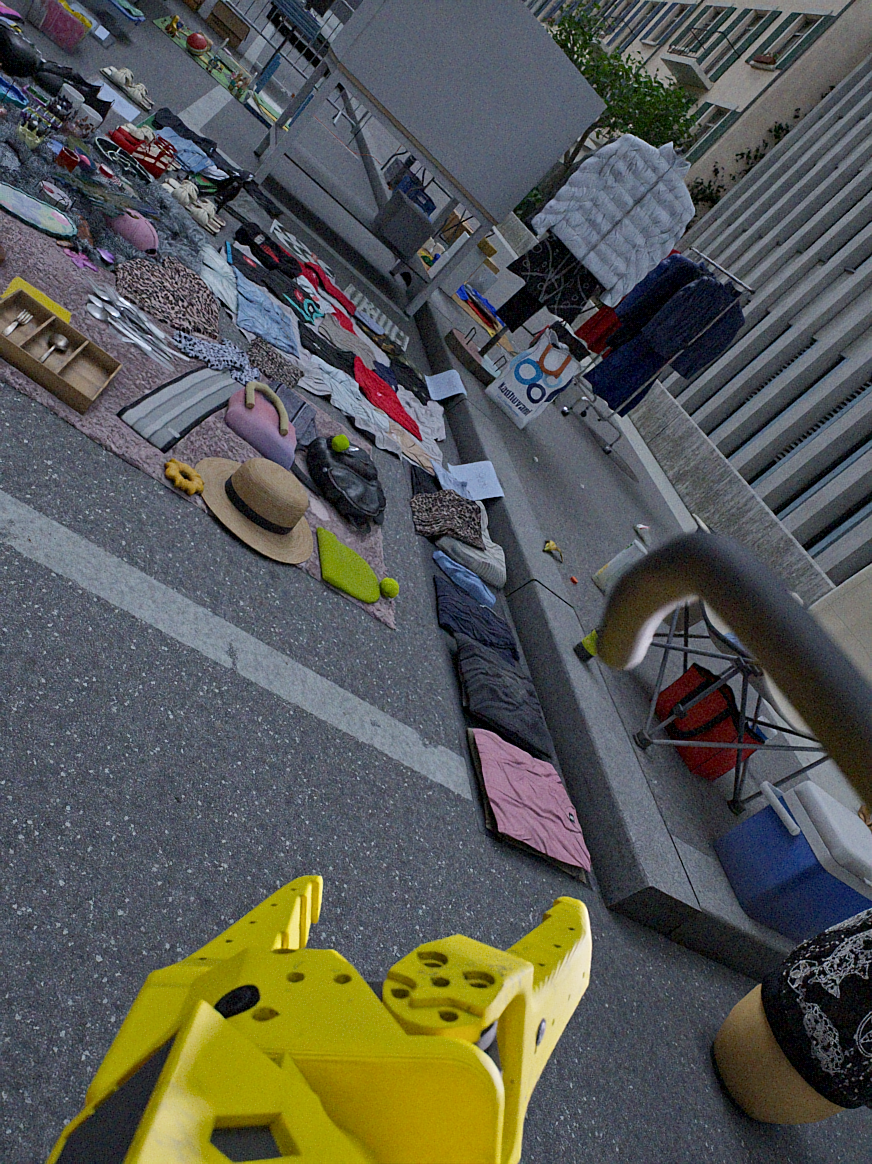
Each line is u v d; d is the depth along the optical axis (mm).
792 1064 1654
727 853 2338
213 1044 111
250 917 189
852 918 1771
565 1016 176
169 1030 115
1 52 2814
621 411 6522
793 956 1775
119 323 2155
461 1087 124
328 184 4846
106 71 3792
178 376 2211
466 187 4687
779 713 2465
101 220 2512
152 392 2034
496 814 1811
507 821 1811
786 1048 1667
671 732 2791
